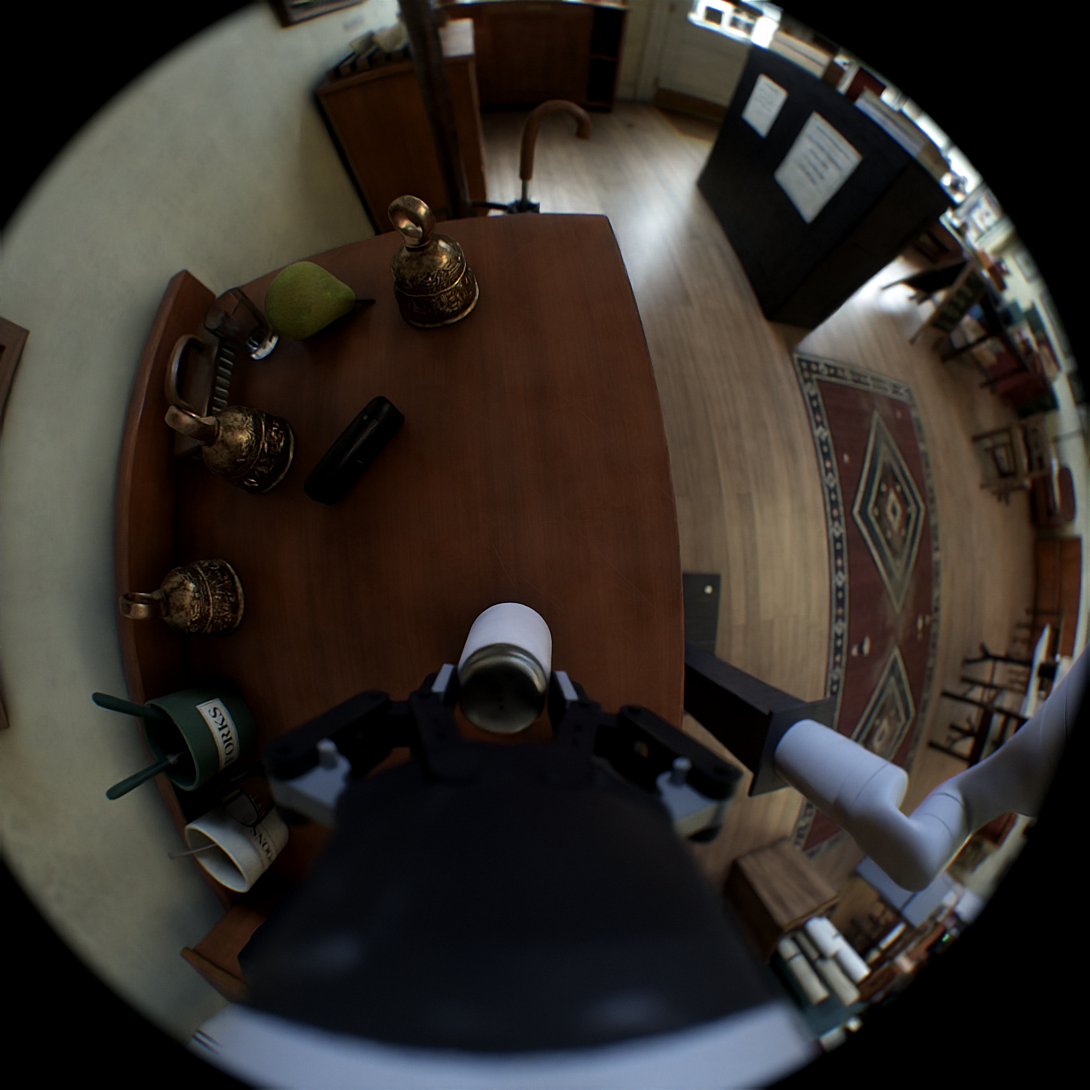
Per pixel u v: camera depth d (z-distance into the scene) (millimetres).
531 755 97
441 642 257
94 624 182
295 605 263
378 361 269
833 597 1072
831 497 1088
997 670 913
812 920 504
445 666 169
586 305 263
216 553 269
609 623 253
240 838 194
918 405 1074
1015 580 926
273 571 265
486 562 258
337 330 272
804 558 1091
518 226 270
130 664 198
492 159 1227
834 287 796
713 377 1133
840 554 1077
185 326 246
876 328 1103
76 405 151
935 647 1011
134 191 103
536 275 267
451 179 445
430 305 239
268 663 262
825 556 1086
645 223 1174
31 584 110
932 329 887
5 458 74
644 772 106
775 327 1130
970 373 1034
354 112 391
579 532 256
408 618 259
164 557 252
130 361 211
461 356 266
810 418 1105
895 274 1102
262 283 282
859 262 608
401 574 260
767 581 1096
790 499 1103
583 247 266
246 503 269
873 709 1030
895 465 1072
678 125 1208
